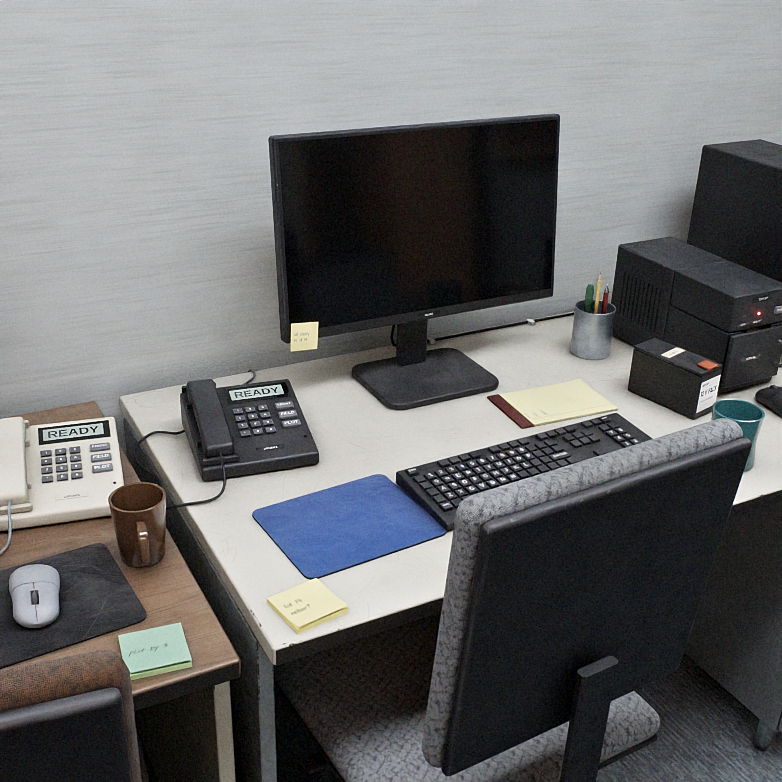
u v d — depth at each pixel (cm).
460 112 193.3
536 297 194.1
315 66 175.7
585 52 201.3
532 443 164.4
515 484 107.9
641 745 152.5
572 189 214.1
